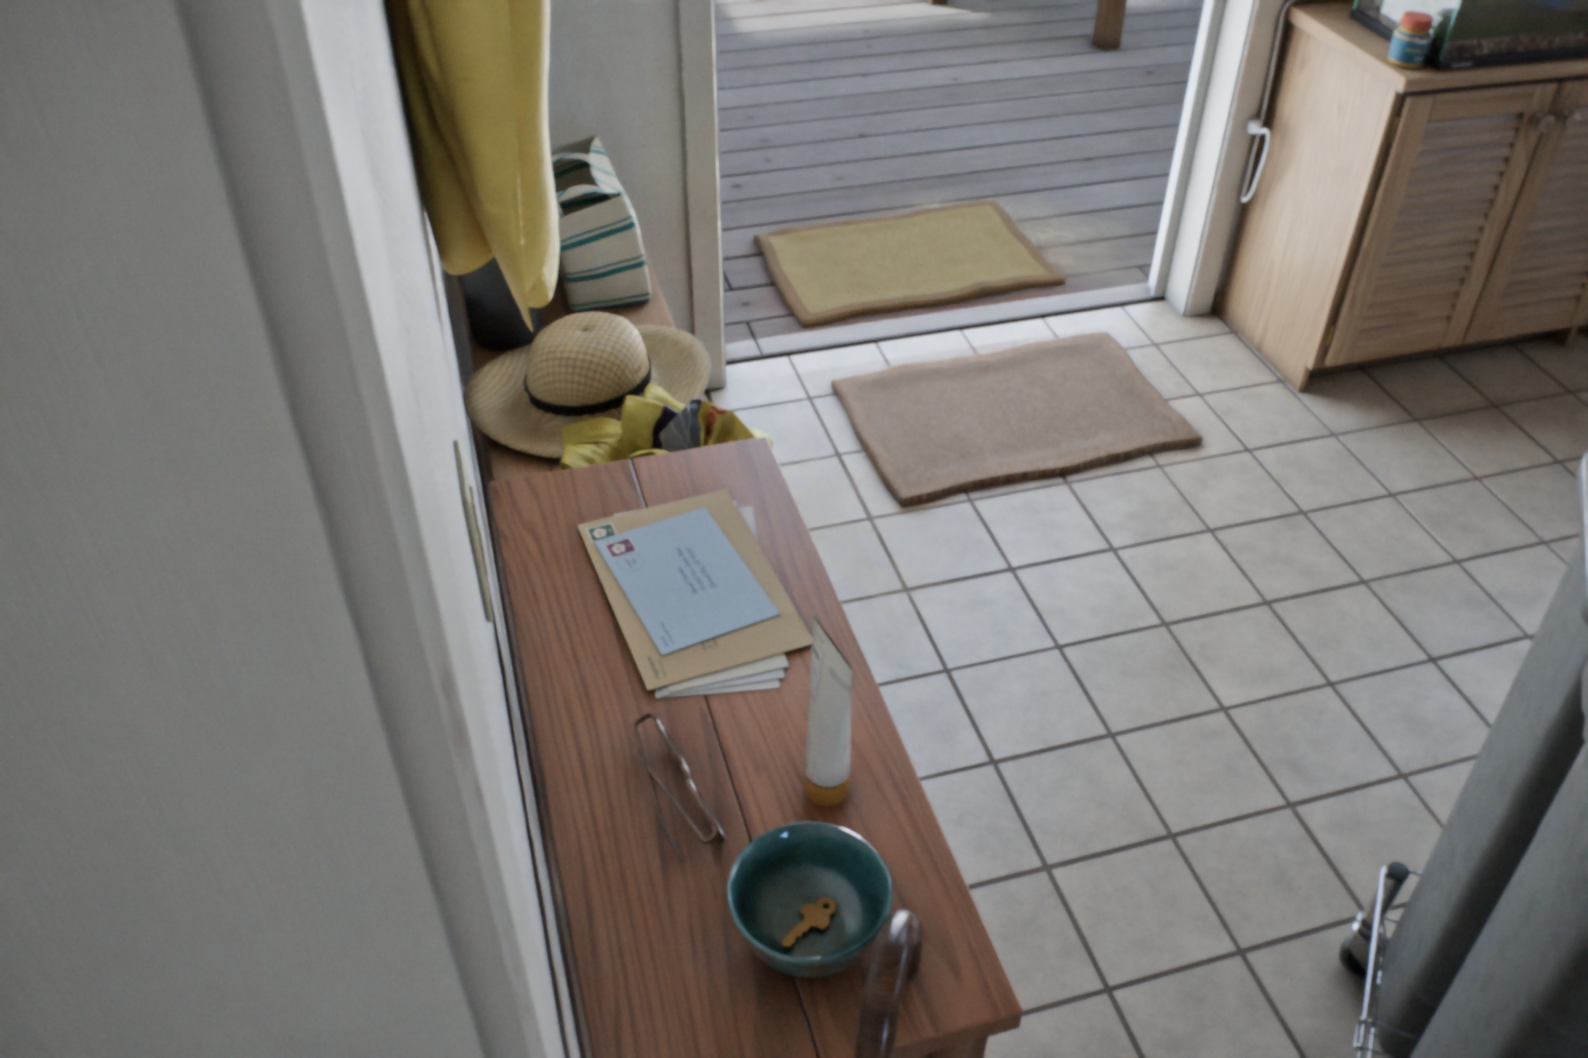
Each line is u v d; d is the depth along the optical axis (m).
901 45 4.314
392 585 0.179
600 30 2.272
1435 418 2.767
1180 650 2.245
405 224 0.725
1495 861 1.295
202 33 0.128
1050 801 2.002
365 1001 0.228
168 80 0.125
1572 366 2.928
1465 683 2.193
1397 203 2.518
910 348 2.941
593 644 1.157
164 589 0.162
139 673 0.169
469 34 1.150
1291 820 1.977
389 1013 0.232
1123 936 1.826
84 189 0.129
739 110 3.906
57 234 0.131
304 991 0.222
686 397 1.980
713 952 0.931
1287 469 2.628
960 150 3.715
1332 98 2.544
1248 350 2.954
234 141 0.136
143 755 0.178
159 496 0.153
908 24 4.461
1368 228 2.546
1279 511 2.528
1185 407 2.784
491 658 0.918
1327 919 1.847
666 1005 0.899
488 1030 0.256
